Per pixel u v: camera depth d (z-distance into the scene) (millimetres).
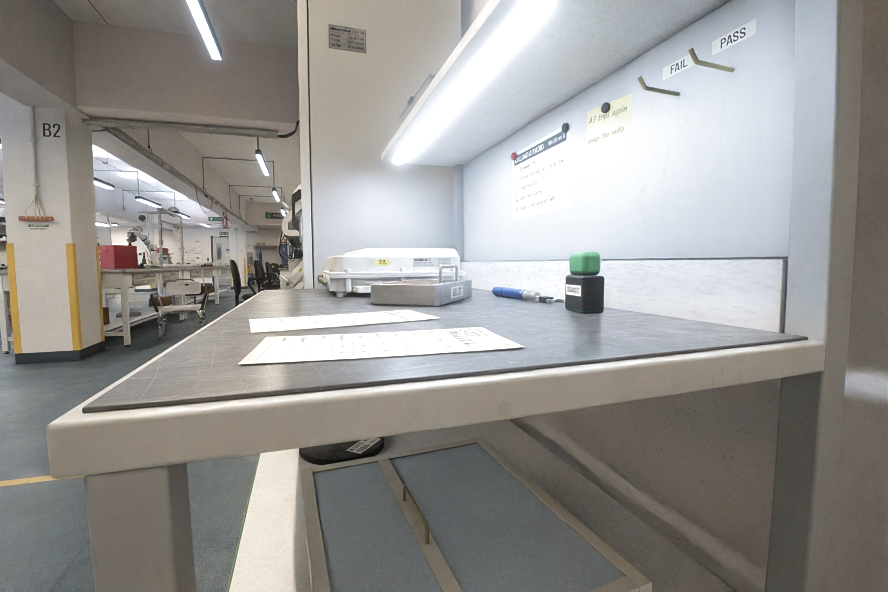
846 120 341
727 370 310
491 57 545
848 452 419
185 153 7059
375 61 1209
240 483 1627
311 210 1188
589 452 828
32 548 1226
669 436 640
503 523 491
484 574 409
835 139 339
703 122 474
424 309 598
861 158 402
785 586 383
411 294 642
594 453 813
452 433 922
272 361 280
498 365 270
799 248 368
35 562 1166
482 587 392
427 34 1252
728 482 547
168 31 3771
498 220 993
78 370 3373
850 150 345
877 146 389
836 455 367
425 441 881
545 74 624
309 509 517
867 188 398
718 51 452
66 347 3691
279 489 693
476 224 1121
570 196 721
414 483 583
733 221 444
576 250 710
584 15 471
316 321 476
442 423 238
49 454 179
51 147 3557
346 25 1176
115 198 11206
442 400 237
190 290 5186
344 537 467
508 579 402
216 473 1704
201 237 17096
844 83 337
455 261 902
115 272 4284
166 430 193
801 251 367
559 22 486
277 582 486
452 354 303
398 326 439
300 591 473
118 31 3659
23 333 3580
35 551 1213
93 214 4053
